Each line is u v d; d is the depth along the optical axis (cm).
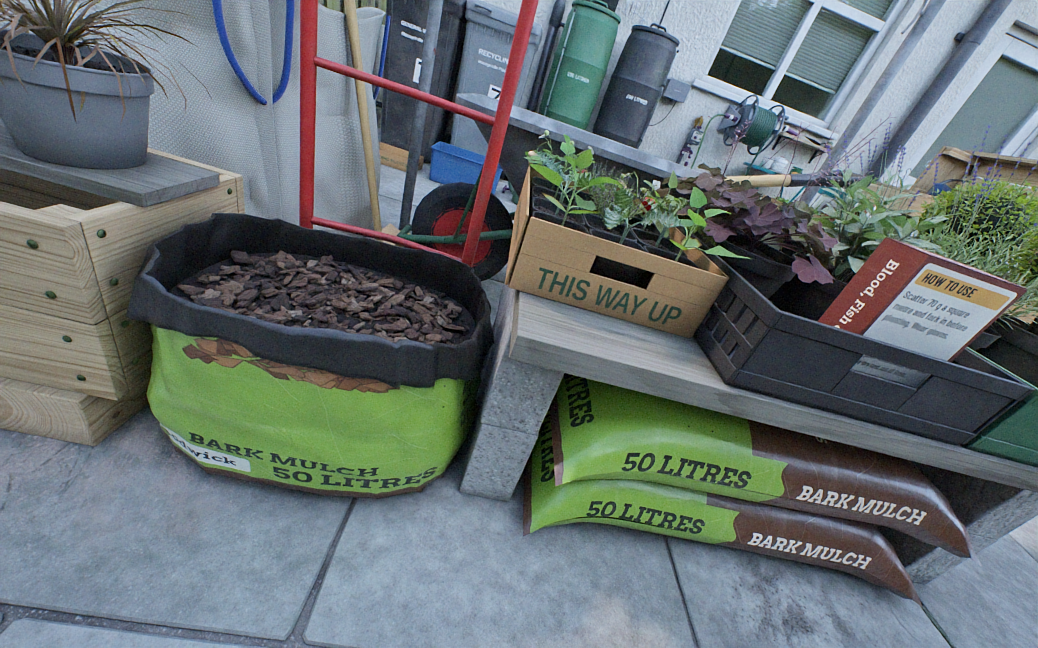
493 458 68.2
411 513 67.4
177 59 72.7
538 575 65.2
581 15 251.1
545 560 67.6
